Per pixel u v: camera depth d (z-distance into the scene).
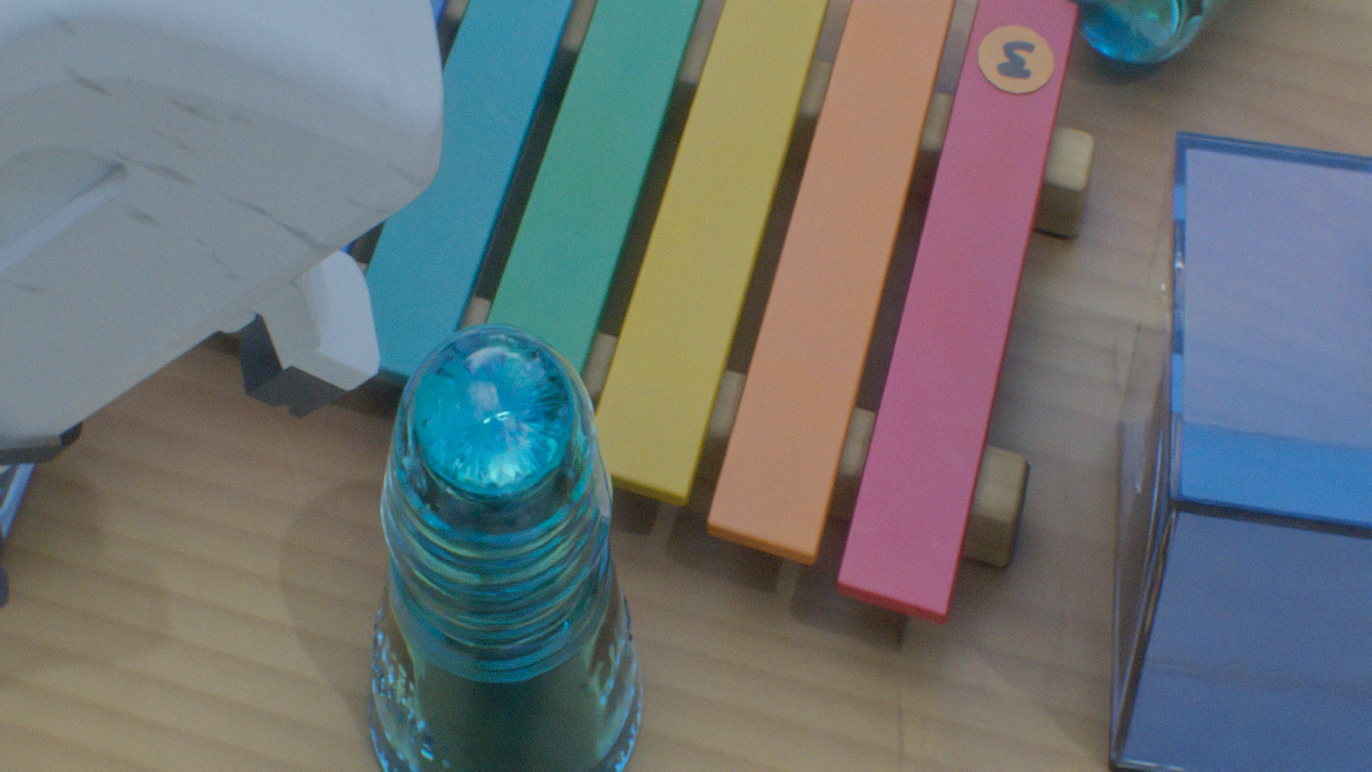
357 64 0.344
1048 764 0.555
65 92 0.324
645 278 0.591
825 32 0.660
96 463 0.588
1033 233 0.629
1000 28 0.632
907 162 0.610
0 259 0.354
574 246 0.595
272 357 0.418
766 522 0.558
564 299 0.587
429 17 0.364
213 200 0.353
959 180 0.608
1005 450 0.578
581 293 0.588
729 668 0.565
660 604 0.573
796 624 0.571
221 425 0.594
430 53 0.361
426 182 0.366
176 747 0.551
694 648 0.567
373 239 0.622
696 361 0.580
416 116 0.354
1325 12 0.668
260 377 0.418
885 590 0.550
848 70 0.625
